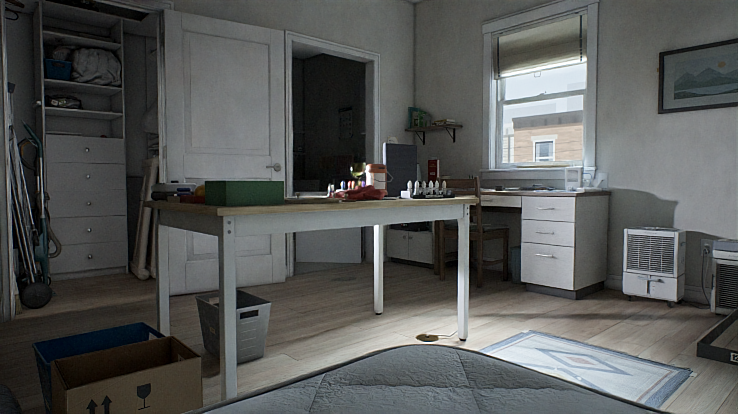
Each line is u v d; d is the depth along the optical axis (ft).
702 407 5.512
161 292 6.520
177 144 10.823
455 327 8.593
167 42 10.624
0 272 8.841
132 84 14.839
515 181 13.615
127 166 14.821
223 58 11.331
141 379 4.312
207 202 5.211
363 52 14.776
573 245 10.385
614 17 11.463
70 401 3.943
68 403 3.934
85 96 13.978
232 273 4.982
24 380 6.275
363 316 9.305
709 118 10.087
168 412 4.483
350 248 15.552
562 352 7.277
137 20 13.683
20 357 7.103
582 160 12.452
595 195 10.955
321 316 9.307
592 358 7.018
